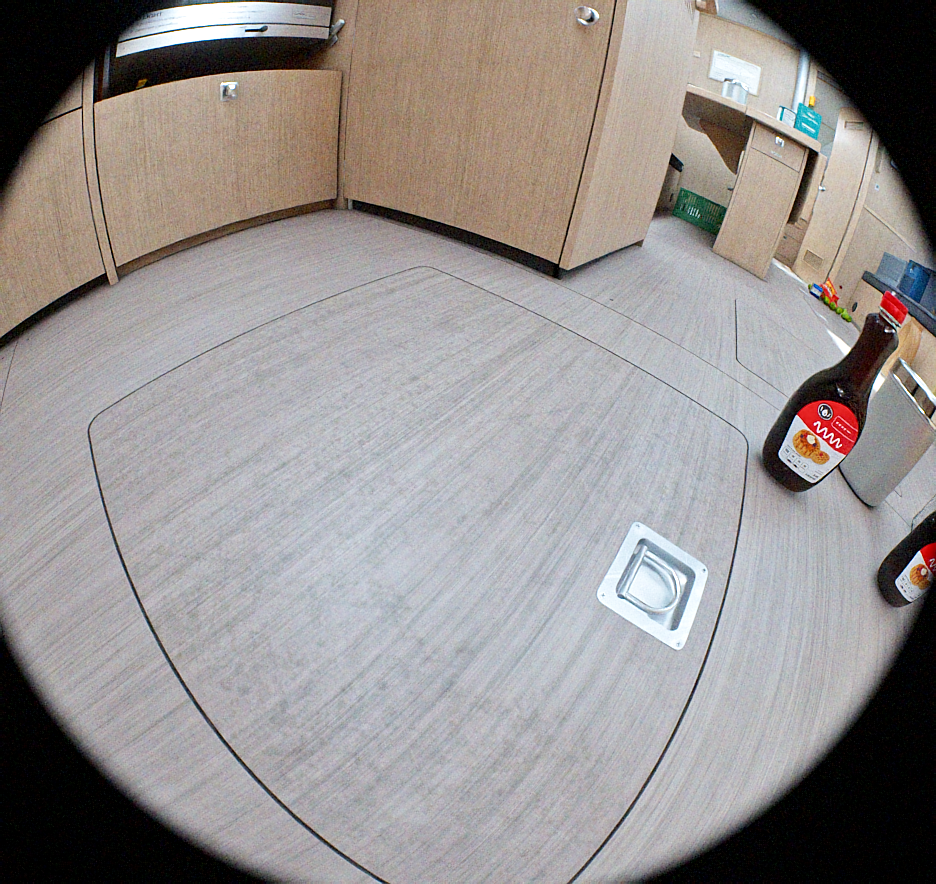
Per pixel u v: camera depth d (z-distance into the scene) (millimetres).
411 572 213
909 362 740
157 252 537
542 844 91
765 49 984
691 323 567
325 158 698
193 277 483
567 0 273
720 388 420
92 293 443
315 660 164
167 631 150
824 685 131
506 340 419
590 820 101
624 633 191
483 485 268
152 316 390
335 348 370
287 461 260
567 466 291
